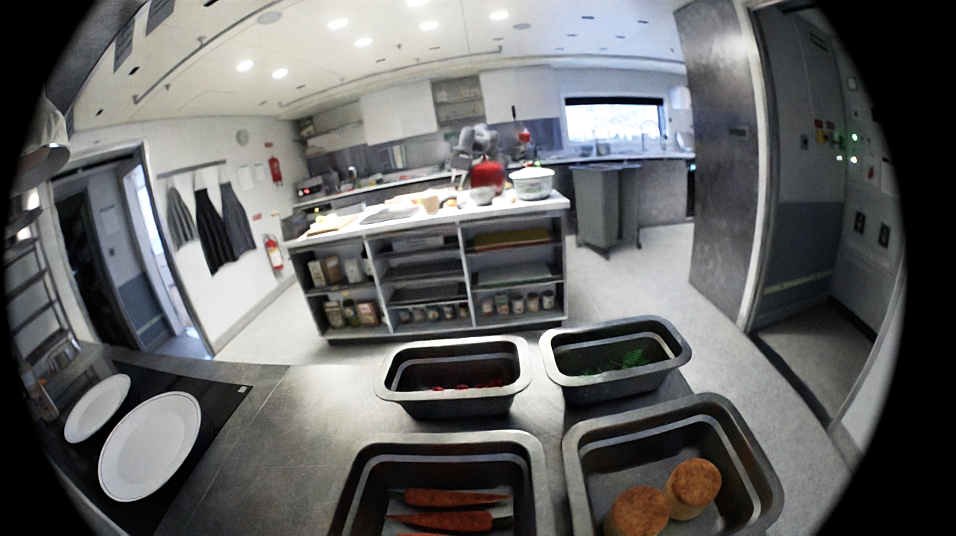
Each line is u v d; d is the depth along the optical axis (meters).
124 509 0.151
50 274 0.574
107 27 0.141
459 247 1.842
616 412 0.307
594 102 3.585
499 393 0.297
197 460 0.278
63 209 1.705
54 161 0.157
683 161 3.101
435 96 3.720
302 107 3.307
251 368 0.494
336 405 0.394
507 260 2.127
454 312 2.149
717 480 0.155
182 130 1.920
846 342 0.856
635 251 2.916
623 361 0.341
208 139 2.273
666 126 3.548
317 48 1.737
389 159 4.093
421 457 0.257
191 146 2.061
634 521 0.156
